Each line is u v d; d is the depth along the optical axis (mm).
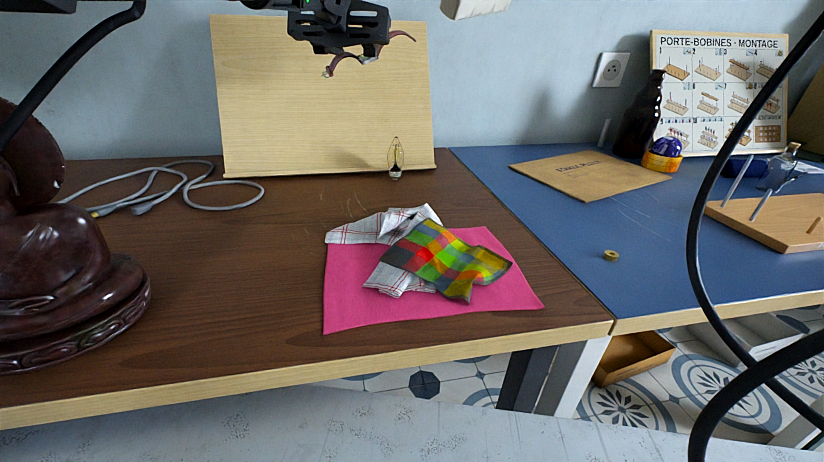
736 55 911
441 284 436
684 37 878
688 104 892
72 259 336
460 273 454
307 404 357
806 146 1000
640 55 926
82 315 326
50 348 314
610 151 938
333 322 377
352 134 737
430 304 406
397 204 628
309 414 348
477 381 1182
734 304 429
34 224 307
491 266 473
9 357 301
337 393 369
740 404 1138
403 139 759
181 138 810
